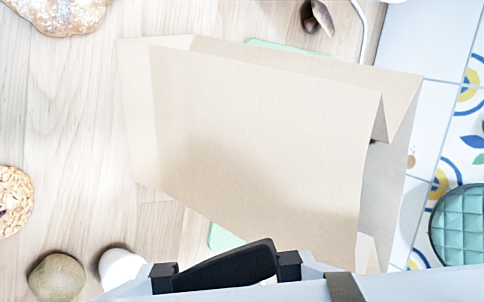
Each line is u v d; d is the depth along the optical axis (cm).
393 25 64.6
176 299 11.4
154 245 49.3
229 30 47.2
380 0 33.6
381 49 66.2
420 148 61.5
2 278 38.8
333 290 10.6
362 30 63.1
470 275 11.5
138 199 46.0
